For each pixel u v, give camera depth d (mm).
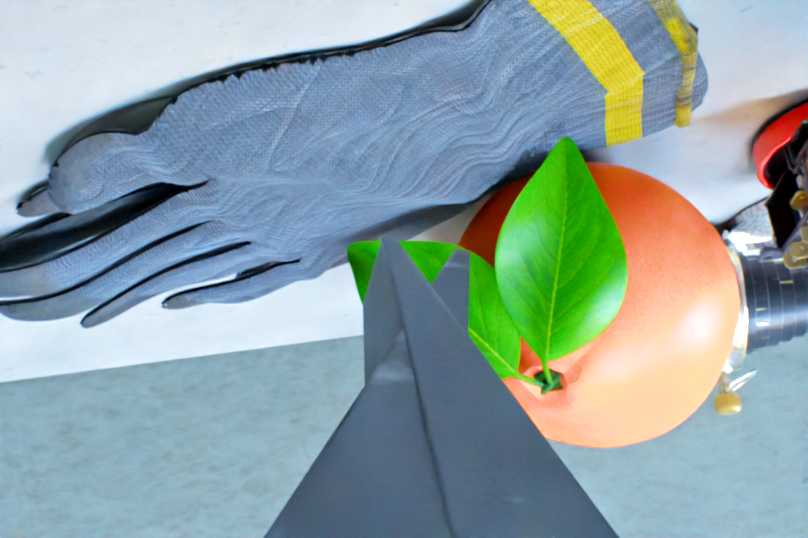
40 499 644
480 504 112
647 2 391
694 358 453
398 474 113
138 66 363
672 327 445
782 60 463
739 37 439
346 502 109
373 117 394
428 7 373
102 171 384
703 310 450
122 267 443
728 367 586
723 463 749
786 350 789
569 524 112
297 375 703
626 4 386
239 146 384
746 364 778
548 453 118
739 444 757
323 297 562
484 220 470
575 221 432
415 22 379
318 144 398
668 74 435
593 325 434
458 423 119
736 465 751
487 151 429
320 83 379
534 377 452
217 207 412
